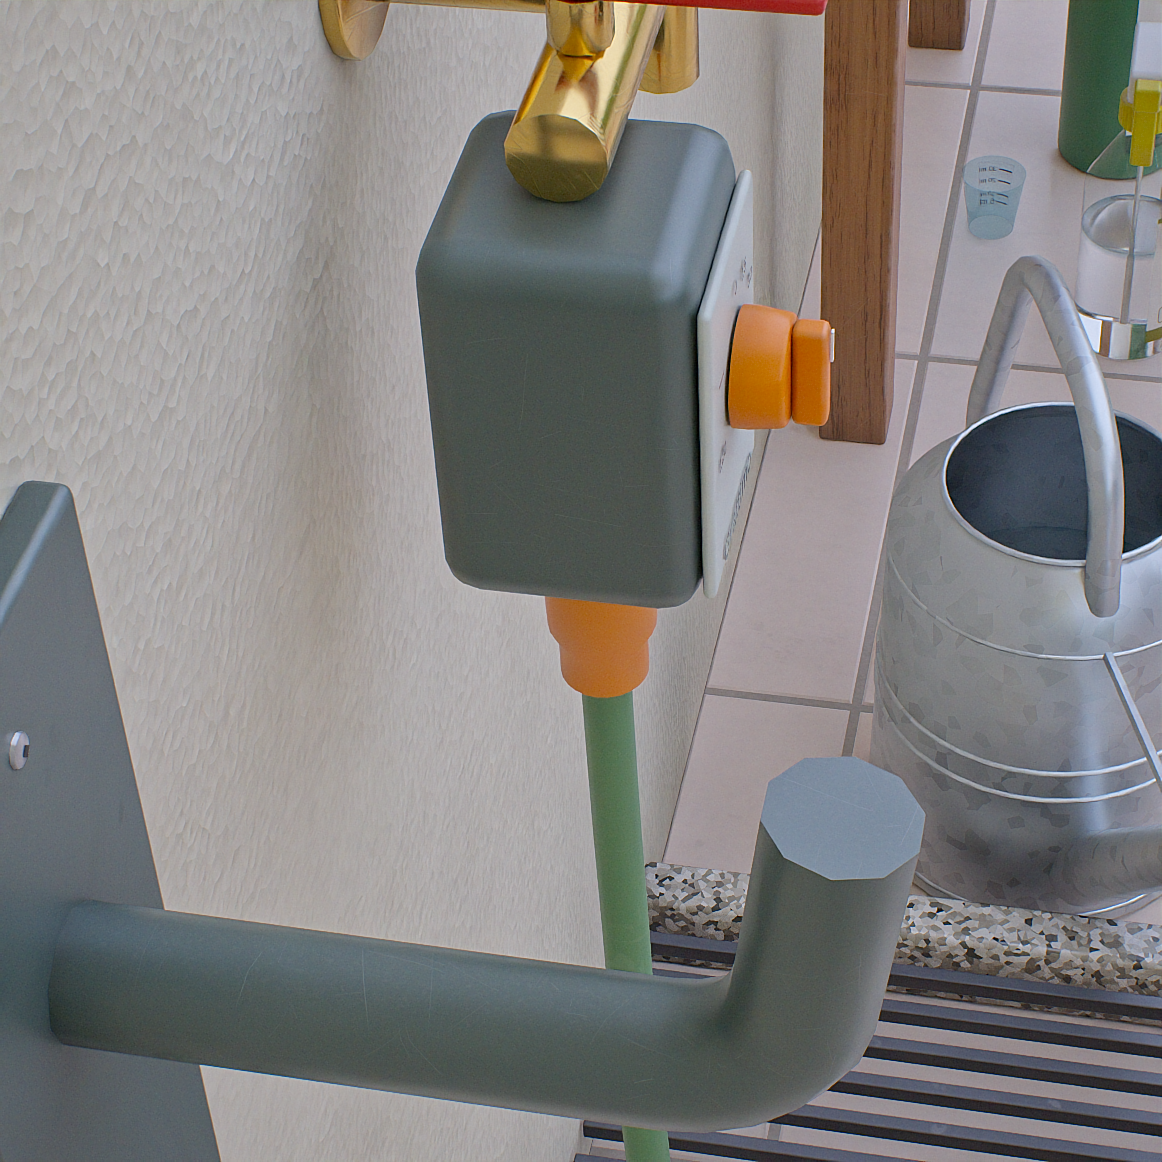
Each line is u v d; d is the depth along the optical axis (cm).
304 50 74.9
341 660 85.2
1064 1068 138.9
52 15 57.6
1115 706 140.7
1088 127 200.4
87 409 62.0
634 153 74.4
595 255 71.2
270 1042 59.2
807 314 192.6
